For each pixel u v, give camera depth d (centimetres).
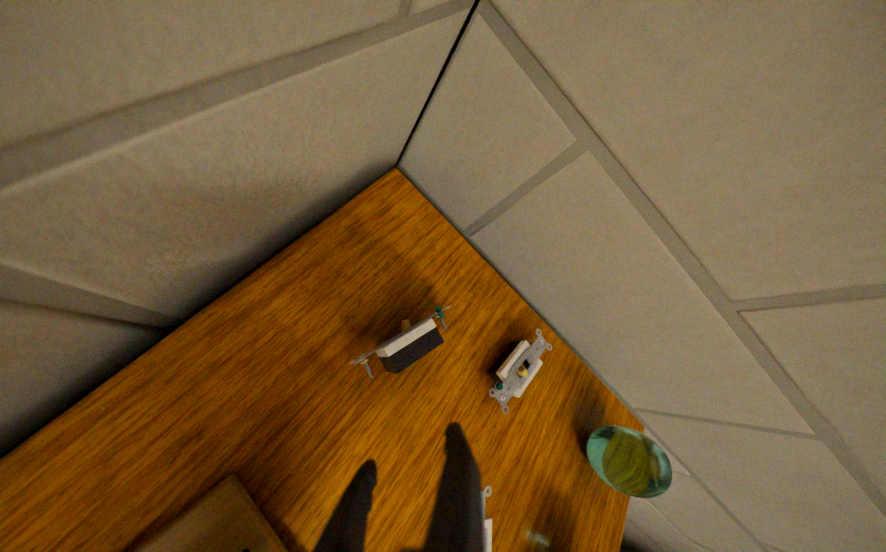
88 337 16.9
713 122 19.4
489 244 41.8
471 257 33.5
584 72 21.6
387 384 25.3
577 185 28.0
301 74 14.3
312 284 24.7
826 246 20.4
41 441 16.0
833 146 17.2
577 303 39.6
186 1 8.4
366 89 19.9
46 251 11.1
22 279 11.3
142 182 12.0
